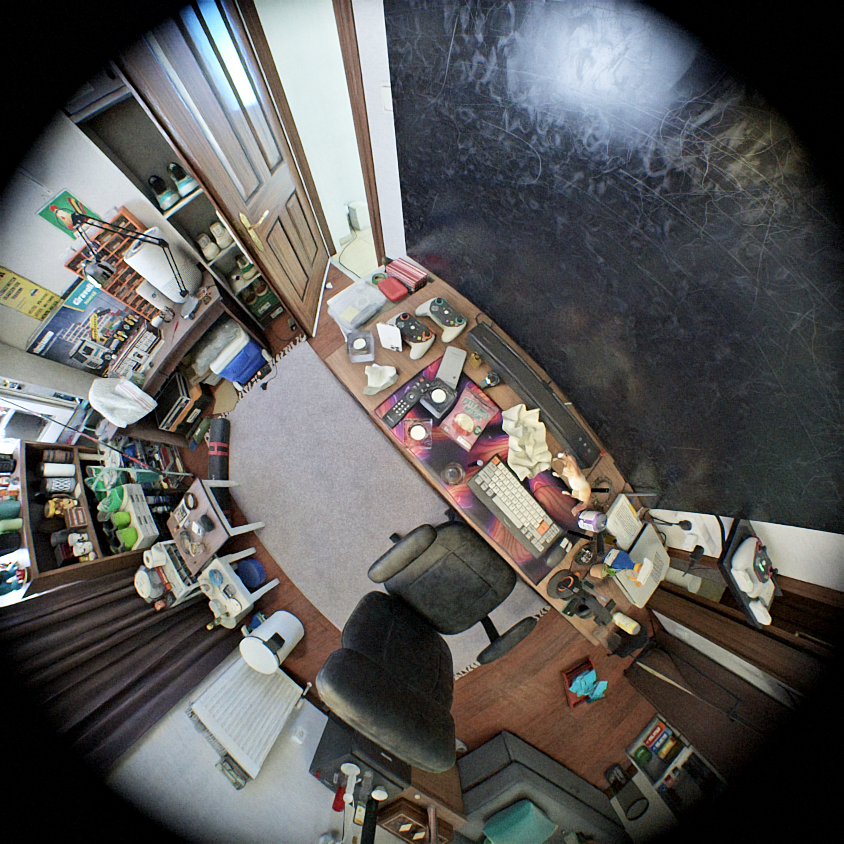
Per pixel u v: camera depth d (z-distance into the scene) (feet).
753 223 0.312
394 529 4.498
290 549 4.360
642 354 1.217
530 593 4.170
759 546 0.779
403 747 0.854
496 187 1.132
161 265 2.035
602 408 1.989
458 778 2.370
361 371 2.653
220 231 2.713
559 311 1.683
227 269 3.941
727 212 0.354
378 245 3.433
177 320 2.859
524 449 2.383
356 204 5.245
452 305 2.832
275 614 3.798
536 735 3.079
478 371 2.657
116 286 1.954
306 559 4.328
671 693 2.227
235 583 3.025
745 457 0.752
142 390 2.607
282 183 2.603
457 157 1.074
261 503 4.541
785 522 0.604
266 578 4.200
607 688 3.317
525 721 3.236
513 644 2.106
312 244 4.535
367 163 1.877
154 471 3.250
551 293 1.609
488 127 0.755
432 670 1.773
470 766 2.581
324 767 1.845
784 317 0.367
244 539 4.372
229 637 3.232
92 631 1.249
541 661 3.725
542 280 1.580
